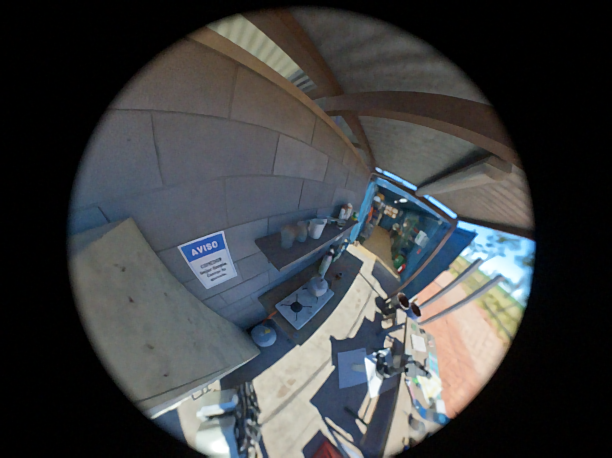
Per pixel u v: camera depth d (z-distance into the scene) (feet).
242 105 0.431
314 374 2.166
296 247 1.684
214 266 1.242
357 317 4.756
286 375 2.050
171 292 0.556
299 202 1.967
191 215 0.740
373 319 4.535
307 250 1.672
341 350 3.130
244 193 1.133
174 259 0.703
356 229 10.563
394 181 3.450
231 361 0.765
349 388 1.516
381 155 2.423
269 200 1.474
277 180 1.368
